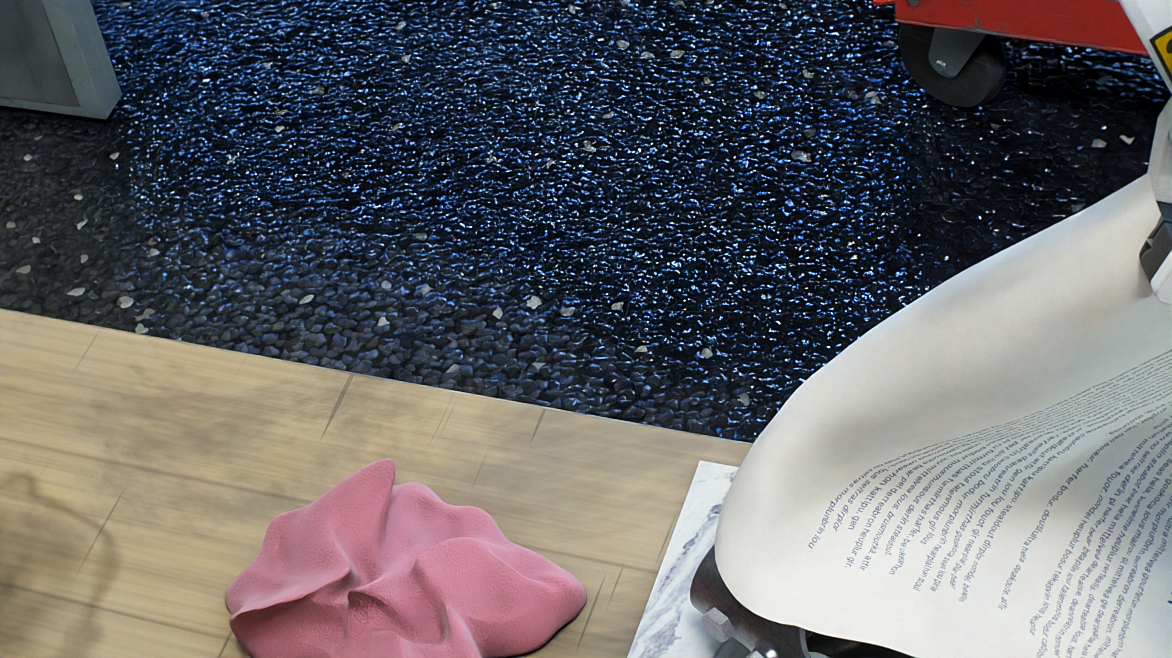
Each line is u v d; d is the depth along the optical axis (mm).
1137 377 680
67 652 792
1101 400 698
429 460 835
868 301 2082
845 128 2251
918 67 2242
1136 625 734
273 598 759
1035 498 746
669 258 2153
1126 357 654
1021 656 706
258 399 867
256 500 831
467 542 763
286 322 2156
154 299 2201
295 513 797
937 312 662
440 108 2348
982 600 720
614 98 2325
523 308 2130
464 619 755
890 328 677
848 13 2377
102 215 2298
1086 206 2134
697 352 2064
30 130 2412
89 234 2280
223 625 792
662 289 2125
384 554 773
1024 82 2268
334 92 2389
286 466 841
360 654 754
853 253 2128
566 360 2077
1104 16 2028
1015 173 2177
